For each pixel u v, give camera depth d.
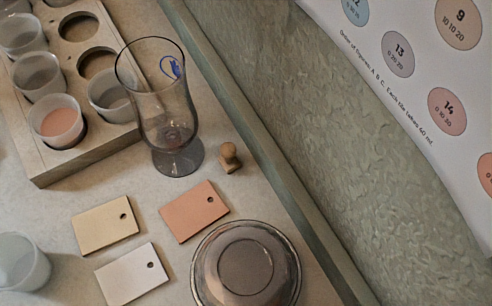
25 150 0.553
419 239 0.312
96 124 0.568
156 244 0.533
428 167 0.263
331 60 0.312
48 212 0.552
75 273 0.520
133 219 0.541
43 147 0.555
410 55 0.231
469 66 0.197
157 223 0.544
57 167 0.546
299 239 0.533
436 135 0.240
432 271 0.315
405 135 0.270
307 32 0.326
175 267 0.521
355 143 0.336
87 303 0.505
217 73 0.566
